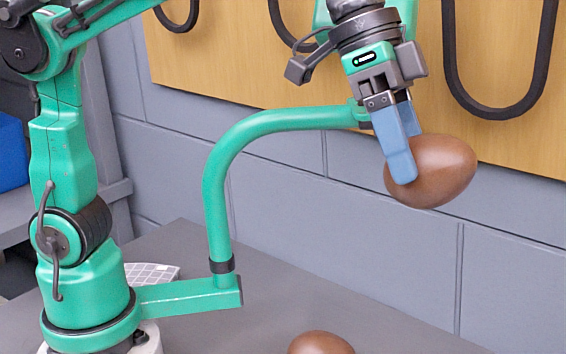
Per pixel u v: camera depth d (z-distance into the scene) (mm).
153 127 1173
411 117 570
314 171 932
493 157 712
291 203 990
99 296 735
